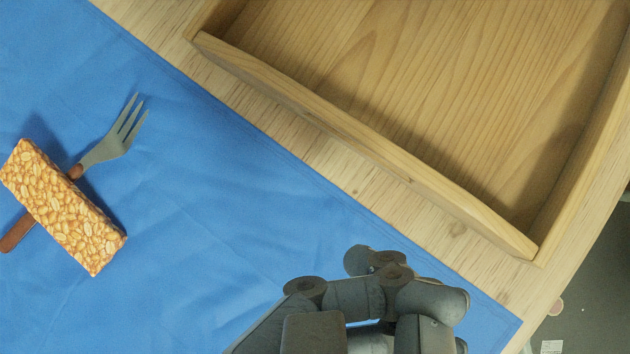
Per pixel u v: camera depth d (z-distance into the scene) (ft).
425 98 0.989
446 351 0.426
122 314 1.062
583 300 2.874
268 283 1.025
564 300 2.894
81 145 1.110
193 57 1.093
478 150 0.967
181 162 1.072
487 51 0.981
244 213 1.044
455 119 0.978
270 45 1.041
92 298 1.075
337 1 1.031
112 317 1.064
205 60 1.088
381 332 0.542
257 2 1.054
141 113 1.095
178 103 1.085
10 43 1.174
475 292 0.969
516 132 0.959
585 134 0.910
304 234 1.025
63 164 1.113
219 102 1.072
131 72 1.108
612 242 2.878
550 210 0.881
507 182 0.954
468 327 0.964
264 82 0.860
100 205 1.090
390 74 1.003
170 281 1.053
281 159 1.044
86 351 1.067
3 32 1.182
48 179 0.995
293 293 0.517
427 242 0.994
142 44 1.111
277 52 1.037
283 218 1.033
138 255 1.068
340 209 1.019
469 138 0.971
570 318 2.876
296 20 1.038
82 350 1.068
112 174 1.092
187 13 1.105
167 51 1.103
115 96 1.108
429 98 0.988
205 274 1.044
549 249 0.821
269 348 0.427
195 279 1.046
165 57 1.102
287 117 1.053
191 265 1.050
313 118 0.952
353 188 1.022
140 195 1.077
